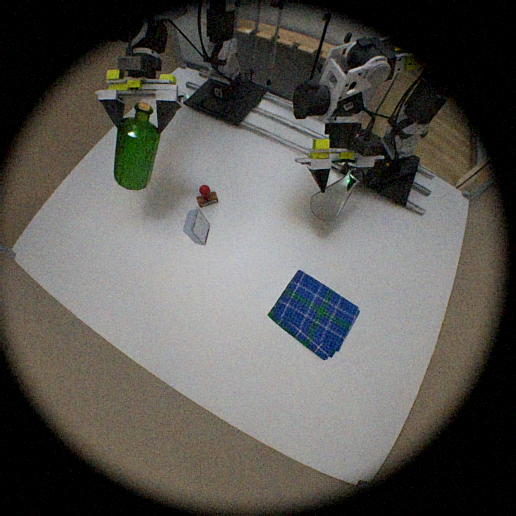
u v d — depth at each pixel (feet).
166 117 1.454
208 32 1.855
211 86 2.429
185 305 1.959
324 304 1.916
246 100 2.560
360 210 2.246
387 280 2.040
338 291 2.008
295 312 1.895
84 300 1.957
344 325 1.866
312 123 2.576
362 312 1.955
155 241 2.127
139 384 1.494
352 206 2.257
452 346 1.669
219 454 1.206
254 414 1.716
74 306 1.939
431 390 1.627
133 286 2.001
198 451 1.130
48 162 2.065
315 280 1.973
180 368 1.811
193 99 2.563
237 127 2.539
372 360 1.837
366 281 2.036
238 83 2.303
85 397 1.009
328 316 1.888
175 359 1.831
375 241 2.150
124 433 0.940
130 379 1.484
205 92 2.600
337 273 2.055
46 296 1.856
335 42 4.170
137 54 1.260
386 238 2.161
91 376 1.220
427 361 1.827
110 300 1.962
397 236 2.169
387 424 1.681
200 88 2.623
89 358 1.398
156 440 1.029
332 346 1.817
